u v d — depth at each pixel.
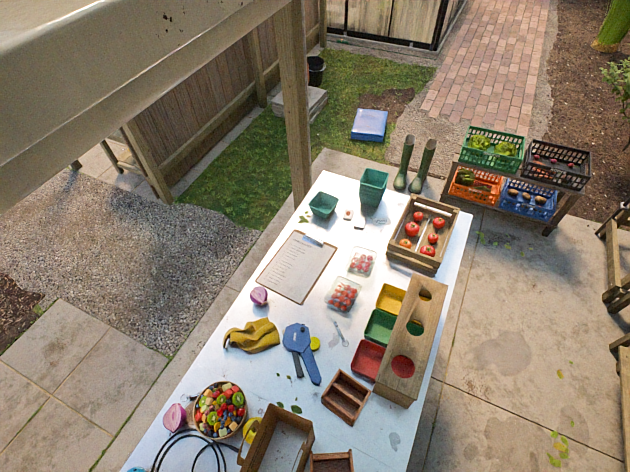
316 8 4.321
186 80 2.783
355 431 1.073
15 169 0.152
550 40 4.586
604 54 4.308
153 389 2.008
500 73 4.097
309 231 1.572
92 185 3.108
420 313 1.165
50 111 0.142
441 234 1.529
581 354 2.056
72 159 0.175
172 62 0.210
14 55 0.125
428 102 3.765
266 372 1.192
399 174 2.956
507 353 2.073
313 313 1.323
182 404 1.137
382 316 1.290
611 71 2.739
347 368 1.192
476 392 1.945
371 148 3.311
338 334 1.268
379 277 1.412
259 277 1.424
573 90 3.826
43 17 0.137
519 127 3.439
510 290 2.331
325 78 4.124
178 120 2.845
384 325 1.281
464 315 2.231
